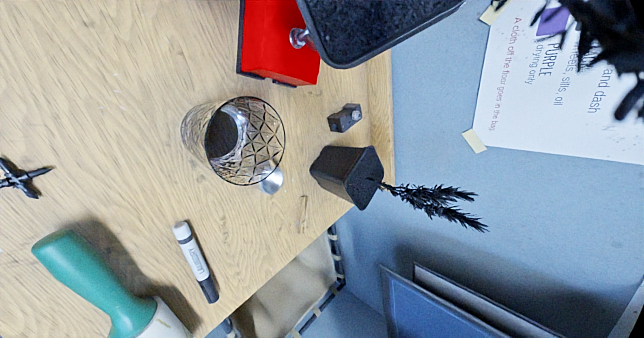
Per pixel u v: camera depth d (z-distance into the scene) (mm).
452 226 521
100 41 209
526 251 436
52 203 210
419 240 610
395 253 702
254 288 394
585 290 399
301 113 383
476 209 466
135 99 233
